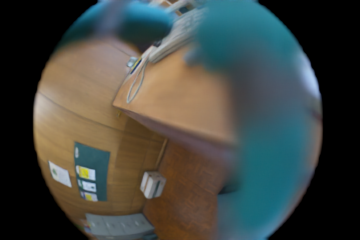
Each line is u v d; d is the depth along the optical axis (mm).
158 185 1096
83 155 573
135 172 1102
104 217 564
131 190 1076
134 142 1040
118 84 773
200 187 858
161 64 154
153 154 1274
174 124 77
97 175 692
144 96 146
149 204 1224
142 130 1091
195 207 775
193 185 920
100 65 564
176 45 124
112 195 838
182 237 584
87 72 484
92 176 620
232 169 725
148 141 1179
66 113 399
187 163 1082
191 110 70
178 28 110
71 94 410
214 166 858
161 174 1291
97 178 687
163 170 1293
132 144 1025
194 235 536
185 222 726
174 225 775
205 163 936
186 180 1002
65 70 249
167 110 89
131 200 1082
